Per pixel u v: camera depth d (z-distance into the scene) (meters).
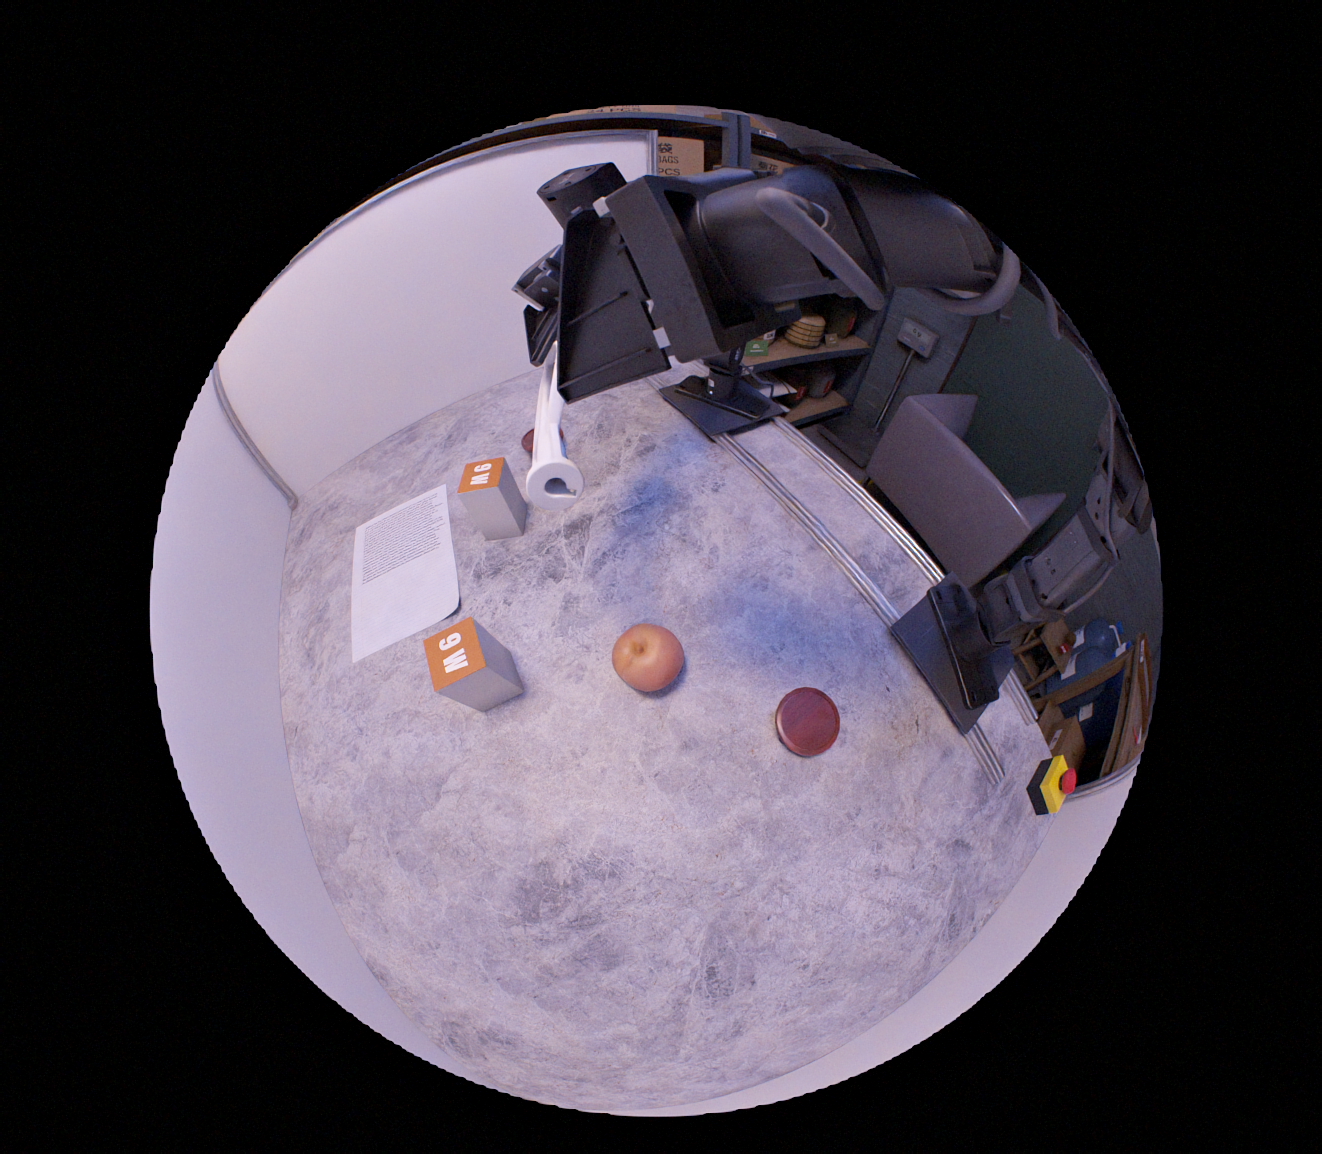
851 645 0.445
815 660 0.437
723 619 0.464
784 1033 0.218
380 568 0.508
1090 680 0.762
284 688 0.410
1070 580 0.198
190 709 0.168
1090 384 0.468
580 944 0.292
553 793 0.370
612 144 0.302
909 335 1.317
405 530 0.543
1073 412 0.712
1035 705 1.105
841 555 0.484
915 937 0.263
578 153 0.307
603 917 0.308
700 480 0.576
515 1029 0.220
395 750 0.383
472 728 0.401
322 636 0.454
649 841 0.347
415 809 0.352
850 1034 0.194
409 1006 0.203
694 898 0.318
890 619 0.444
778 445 0.621
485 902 0.308
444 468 0.610
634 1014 0.247
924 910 0.281
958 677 0.387
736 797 0.367
